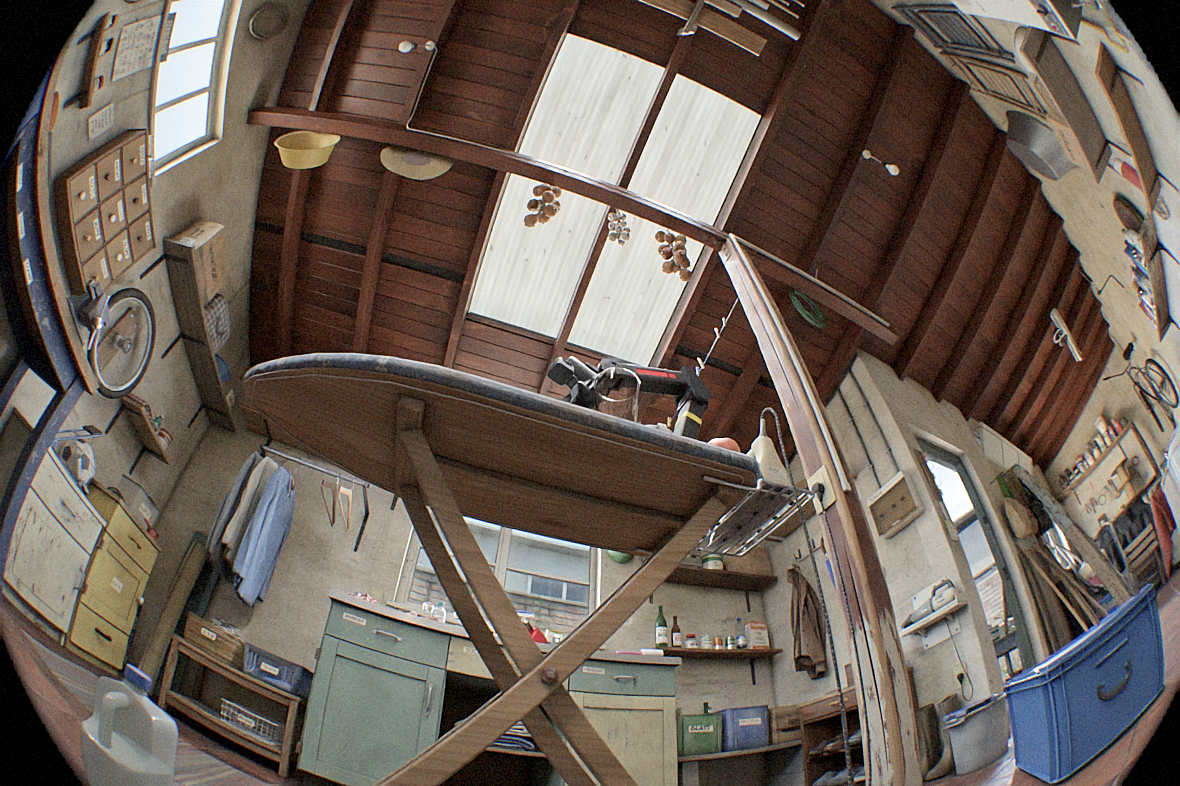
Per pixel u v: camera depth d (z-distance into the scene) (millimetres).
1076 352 2755
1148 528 1519
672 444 719
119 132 650
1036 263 2439
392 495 2506
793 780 1730
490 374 2796
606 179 2280
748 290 1809
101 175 596
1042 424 3340
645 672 1782
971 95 1772
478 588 533
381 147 1994
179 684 1068
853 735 1457
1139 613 281
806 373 1418
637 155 2037
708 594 2864
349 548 2162
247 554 1445
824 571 2497
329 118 1638
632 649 2405
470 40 1732
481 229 2187
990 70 1194
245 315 2344
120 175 706
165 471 1667
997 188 2155
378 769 1084
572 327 2521
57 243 530
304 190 1999
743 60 1859
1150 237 712
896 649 736
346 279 2376
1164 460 1592
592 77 1968
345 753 1071
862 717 676
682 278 1896
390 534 2334
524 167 1913
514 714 415
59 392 523
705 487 787
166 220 1228
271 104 1658
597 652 1759
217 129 1349
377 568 2162
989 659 1214
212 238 1463
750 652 2438
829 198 2287
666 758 1496
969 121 1906
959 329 2807
